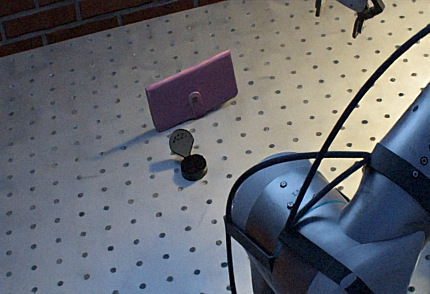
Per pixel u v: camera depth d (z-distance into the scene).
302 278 0.859
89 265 1.548
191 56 1.987
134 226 1.607
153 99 1.756
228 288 1.475
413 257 0.860
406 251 0.852
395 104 1.763
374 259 0.836
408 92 1.786
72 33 2.358
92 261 1.555
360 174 1.627
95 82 1.964
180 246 1.554
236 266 1.501
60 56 2.065
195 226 1.586
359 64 1.879
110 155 1.767
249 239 0.933
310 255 0.857
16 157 1.804
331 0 2.083
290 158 0.863
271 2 2.112
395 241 0.851
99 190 1.693
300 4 2.088
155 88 1.747
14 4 2.276
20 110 1.926
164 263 1.529
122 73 1.975
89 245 1.586
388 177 0.859
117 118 1.854
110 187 1.695
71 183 1.719
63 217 1.650
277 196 0.921
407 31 1.948
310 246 0.862
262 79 1.886
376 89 1.808
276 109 1.803
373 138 1.702
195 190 1.656
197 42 2.026
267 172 0.948
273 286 0.914
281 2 2.106
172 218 1.609
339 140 1.705
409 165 0.854
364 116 1.749
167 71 1.956
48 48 2.099
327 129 1.735
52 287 1.520
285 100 1.821
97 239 1.594
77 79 1.983
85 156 1.775
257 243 0.927
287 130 1.749
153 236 1.581
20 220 1.659
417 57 1.871
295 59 1.924
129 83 1.942
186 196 1.647
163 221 1.606
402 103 1.763
